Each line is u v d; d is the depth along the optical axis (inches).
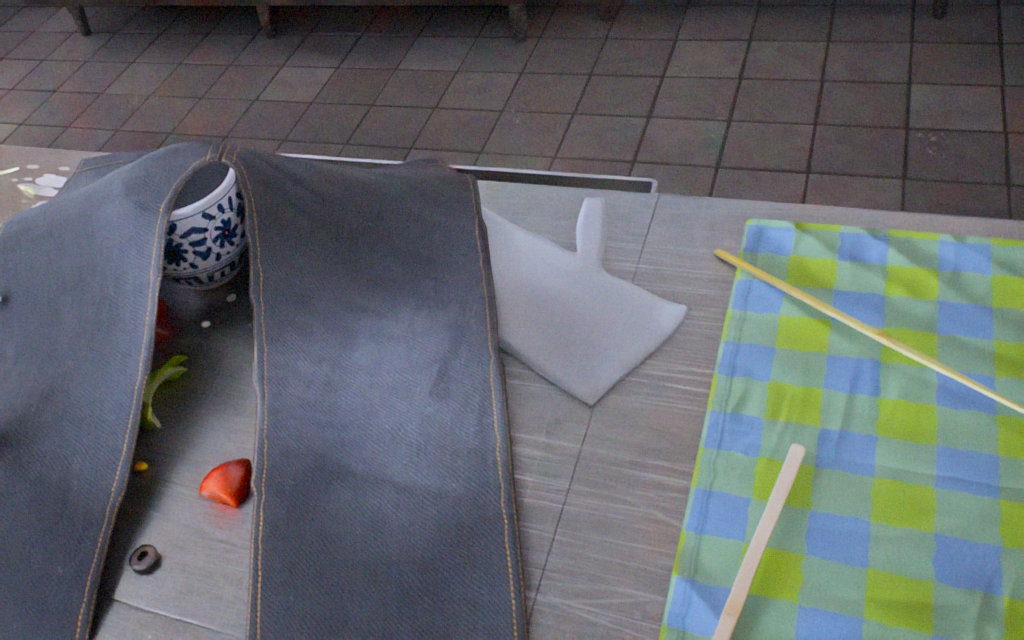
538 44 101.00
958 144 77.03
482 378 22.95
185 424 25.18
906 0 93.21
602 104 90.90
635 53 96.09
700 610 18.78
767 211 26.57
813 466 20.56
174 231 26.90
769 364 22.74
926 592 18.16
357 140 94.85
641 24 99.76
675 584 19.27
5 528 23.18
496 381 22.79
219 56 113.51
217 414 25.21
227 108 104.40
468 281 26.37
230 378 26.07
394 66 103.69
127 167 28.81
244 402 25.33
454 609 19.36
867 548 19.01
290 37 113.38
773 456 20.93
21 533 23.00
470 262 26.99
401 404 23.20
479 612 19.21
